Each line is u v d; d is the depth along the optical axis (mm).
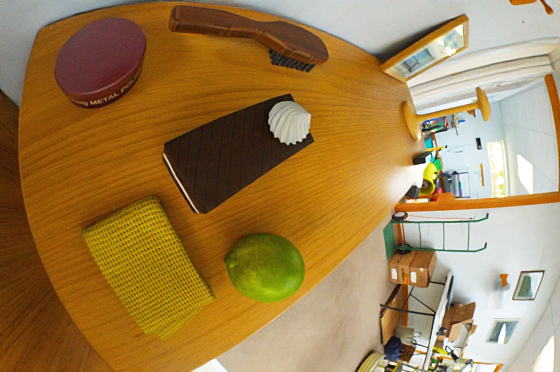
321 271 232
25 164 51
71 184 84
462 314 1446
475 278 1516
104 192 102
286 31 176
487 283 1383
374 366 1532
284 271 130
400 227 2208
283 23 175
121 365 81
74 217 84
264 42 170
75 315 68
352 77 327
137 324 103
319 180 240
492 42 294
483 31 249
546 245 747
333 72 287
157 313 110
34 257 96
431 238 1923
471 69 919
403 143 465
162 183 133
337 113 279
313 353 1229
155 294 112
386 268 2005
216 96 164
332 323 1379
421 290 2161
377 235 1874
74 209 85
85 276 83
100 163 100
